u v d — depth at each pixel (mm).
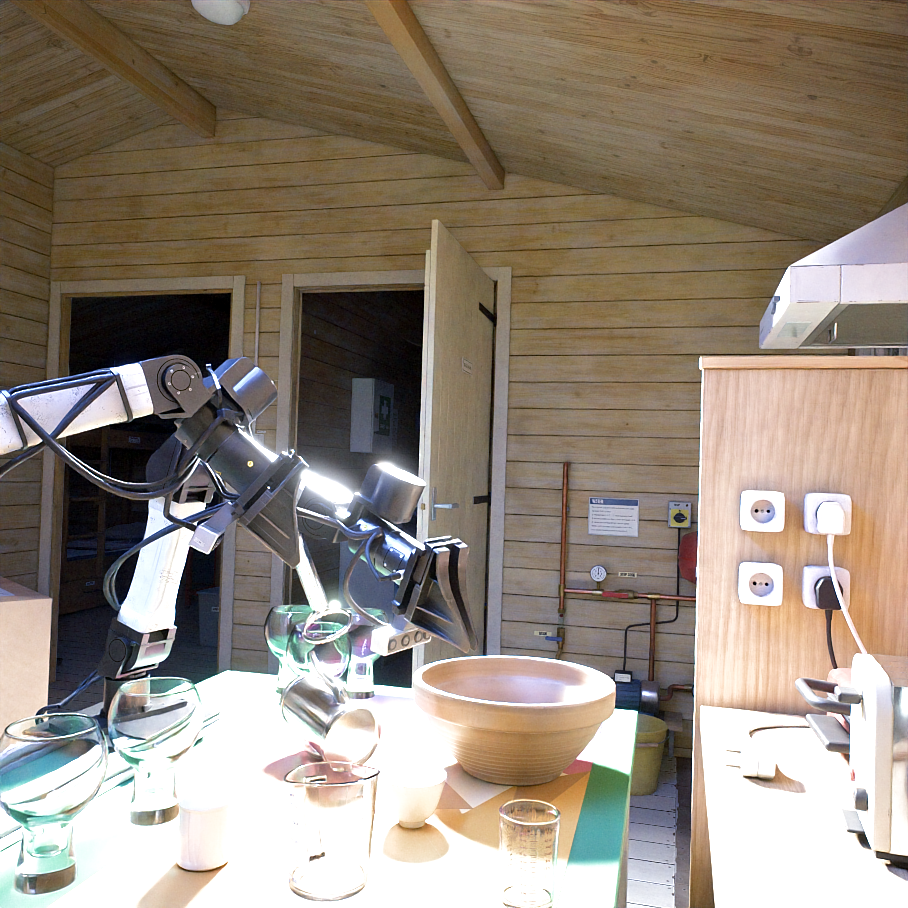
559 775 1164
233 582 4028
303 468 982
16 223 4140
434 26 2516
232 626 4029
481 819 1019
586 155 3226
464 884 858
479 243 3772
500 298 3726
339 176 3960
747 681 1423
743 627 1427
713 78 2313
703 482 1451
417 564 999
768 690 1414
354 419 5059
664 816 2873
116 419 894
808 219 3184
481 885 857
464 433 3251
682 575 3375
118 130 4179
